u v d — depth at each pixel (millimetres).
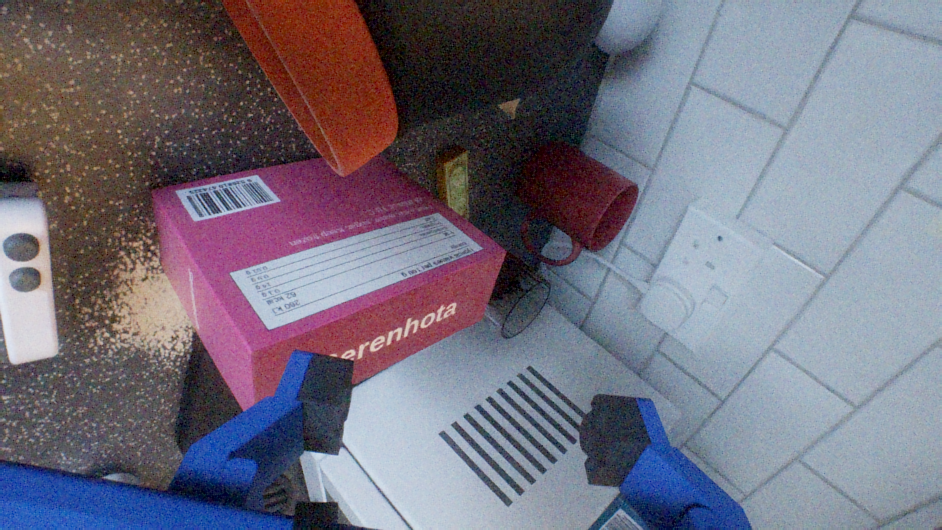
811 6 338
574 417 486
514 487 419
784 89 375
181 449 342
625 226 548
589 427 121
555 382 517
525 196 499
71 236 217
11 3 156
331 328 197
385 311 219
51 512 59
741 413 512
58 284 225
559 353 549
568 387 514
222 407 346
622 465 109
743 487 540
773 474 504
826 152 367
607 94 504
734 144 424
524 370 523
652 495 104
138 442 325
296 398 98
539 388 508
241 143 260
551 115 469
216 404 339
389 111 162
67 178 202
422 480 412
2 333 216
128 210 233
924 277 343
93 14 175
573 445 460
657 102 466
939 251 330
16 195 182
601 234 511
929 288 342
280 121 270
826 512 468
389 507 389
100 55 185
